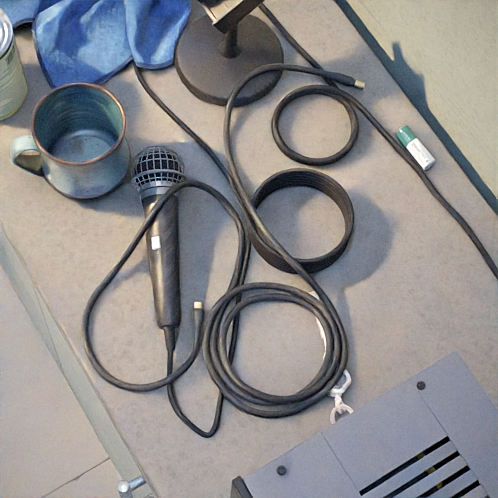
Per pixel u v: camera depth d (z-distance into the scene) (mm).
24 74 1192
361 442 952
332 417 1053
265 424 1052
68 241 1117
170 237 1089
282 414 1050
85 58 1200
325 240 1130
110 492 1818
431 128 1237
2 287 1951
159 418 1050
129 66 1201
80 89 1095
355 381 1073
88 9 1209
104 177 1100
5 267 1783
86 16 1196
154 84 1194
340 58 1217
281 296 1097
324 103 1194
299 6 1242
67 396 1879
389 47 1234
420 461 948
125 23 1204
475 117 1138
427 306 1107
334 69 1211
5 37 1092
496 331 1099
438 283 1117
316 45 1223
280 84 1201
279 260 1091
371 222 1140
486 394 974
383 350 1086
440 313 1104
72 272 1104
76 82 1090
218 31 1201
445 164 1171
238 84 1172
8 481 1818
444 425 962
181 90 1192
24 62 1198
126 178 1148
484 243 1137
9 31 1094
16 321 1927
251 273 1112
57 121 1120
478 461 950
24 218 1125
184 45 1197
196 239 1124
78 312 1088
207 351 1070
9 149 1155
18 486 1816
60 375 1892
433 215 1147
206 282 1106
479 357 1088
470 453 953
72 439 1850
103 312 1089
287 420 1054
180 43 1199
